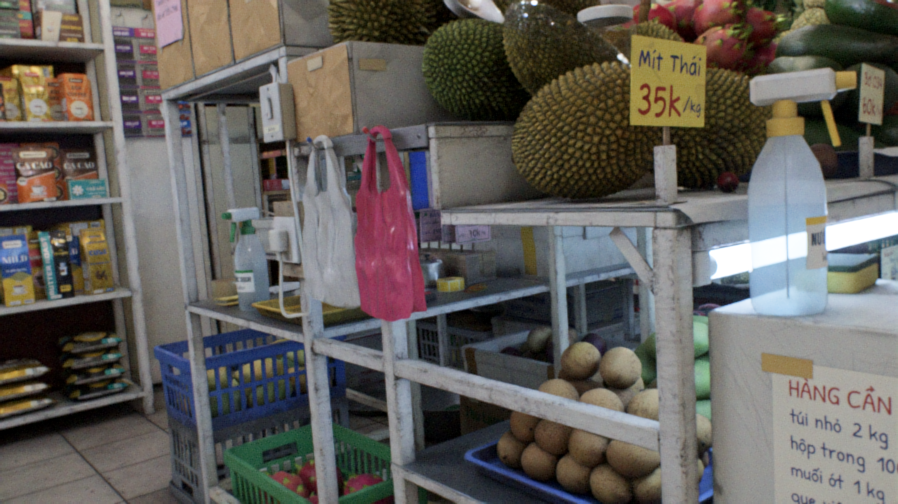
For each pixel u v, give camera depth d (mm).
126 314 3349
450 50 1084
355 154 1178
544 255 1931
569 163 872
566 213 854
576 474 1010
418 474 1156
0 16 2725
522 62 994
